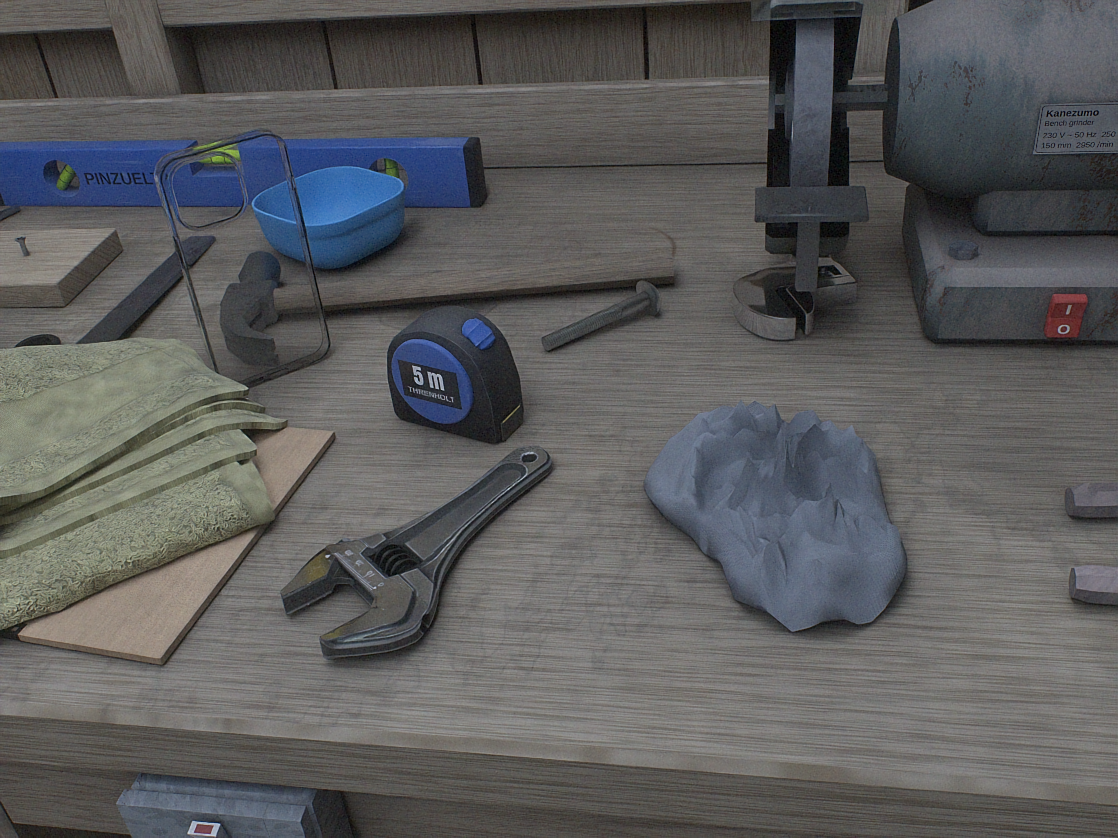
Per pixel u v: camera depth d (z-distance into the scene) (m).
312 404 0.663
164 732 0.468
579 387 0.654
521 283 0.741
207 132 0.986
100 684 0.484
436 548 0.528
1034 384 0.618
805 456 0.528
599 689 0.458
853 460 0.535
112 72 1.036
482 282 0.741
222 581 0.530
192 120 0.981
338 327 0.742
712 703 0.447
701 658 0.468
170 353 0.659
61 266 0.814
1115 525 0.516
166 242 0.886
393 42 0.975
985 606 0.479
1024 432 0.581
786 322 0.670
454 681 0.469
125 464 0.573
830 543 0.490
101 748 0.482
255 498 0.555
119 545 0.528
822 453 0.533
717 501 0.526
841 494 0.512
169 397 0.610
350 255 0.799
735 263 0.772
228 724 0.461
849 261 0.760
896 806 0.418
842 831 0.431
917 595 0.488
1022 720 0.427
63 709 0.475
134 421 0.592
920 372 0.637
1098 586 0.466
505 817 0.509
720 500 0.525
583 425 0.621
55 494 0.556
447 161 0.874
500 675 0.469
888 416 0.604
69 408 0.603
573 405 0.639
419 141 0.882
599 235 0.829
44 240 0.858
